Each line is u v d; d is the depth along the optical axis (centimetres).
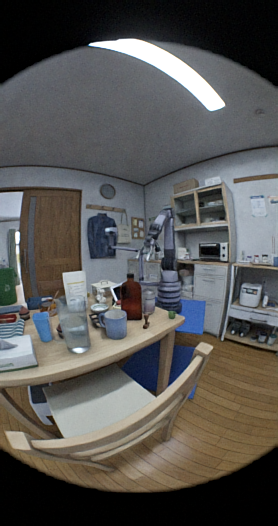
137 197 259.6
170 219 93.4
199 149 134.5
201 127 91.7
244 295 112.6
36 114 50.6
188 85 34.8
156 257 214.5
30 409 40.3
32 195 148.3
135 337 47.9
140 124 98.9
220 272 131.6
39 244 165.6
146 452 25.6
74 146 124.1
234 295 154.2
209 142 115.1
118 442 12.9
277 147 65.6
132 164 186.2
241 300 115.7
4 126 40.6
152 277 210.0
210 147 124.7
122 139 124.7
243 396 50.8
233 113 54.1
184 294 170.3
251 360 84.8
